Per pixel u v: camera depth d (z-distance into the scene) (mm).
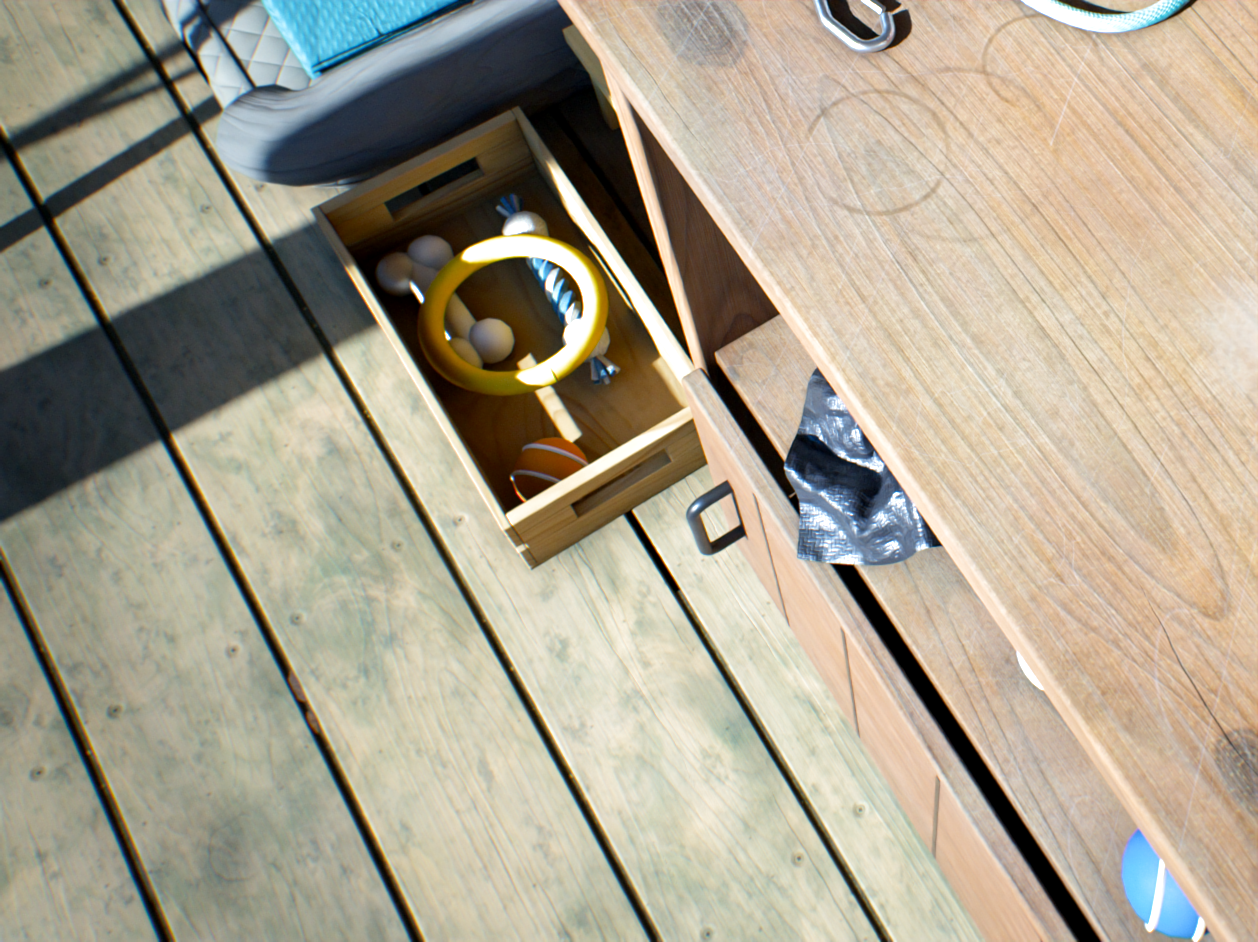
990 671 1001
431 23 1604
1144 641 609
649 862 1326
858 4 741
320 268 1565
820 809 1347
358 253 1539
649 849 1330
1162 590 618
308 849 1329
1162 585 619
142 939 1300
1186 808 582
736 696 1388
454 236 1574
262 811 1342
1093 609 614
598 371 1486
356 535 1445
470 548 1441
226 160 1502
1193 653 607
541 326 1532
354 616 1413
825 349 661
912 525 978
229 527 1447
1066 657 605
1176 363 662
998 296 674
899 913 1313
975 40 733
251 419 1493
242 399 1502
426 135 1519
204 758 1360
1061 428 647
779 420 1074
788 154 703
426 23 1604
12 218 1582
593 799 1347
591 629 1410
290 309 1544
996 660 1004
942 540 640
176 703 1379
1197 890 571
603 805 1345
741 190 695
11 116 1633
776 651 1405
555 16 1535
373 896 1314
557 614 1416
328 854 1327
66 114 1635
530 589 1426
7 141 1624
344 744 1365
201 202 1594
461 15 1530
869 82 722
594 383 1493
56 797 1346
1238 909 568
